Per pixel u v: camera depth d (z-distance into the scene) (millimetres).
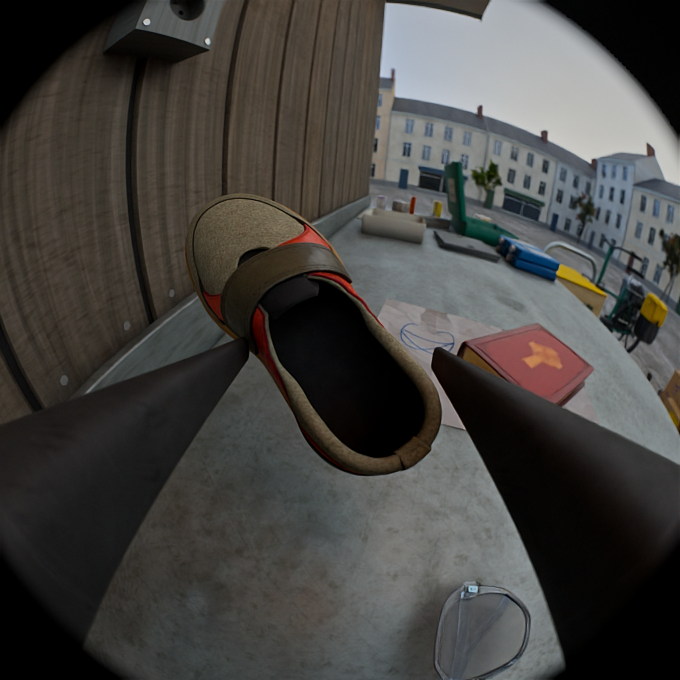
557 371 232
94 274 129
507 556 114
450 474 172
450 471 174
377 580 111
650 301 1272
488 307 415
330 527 139
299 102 332
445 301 412
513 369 231
